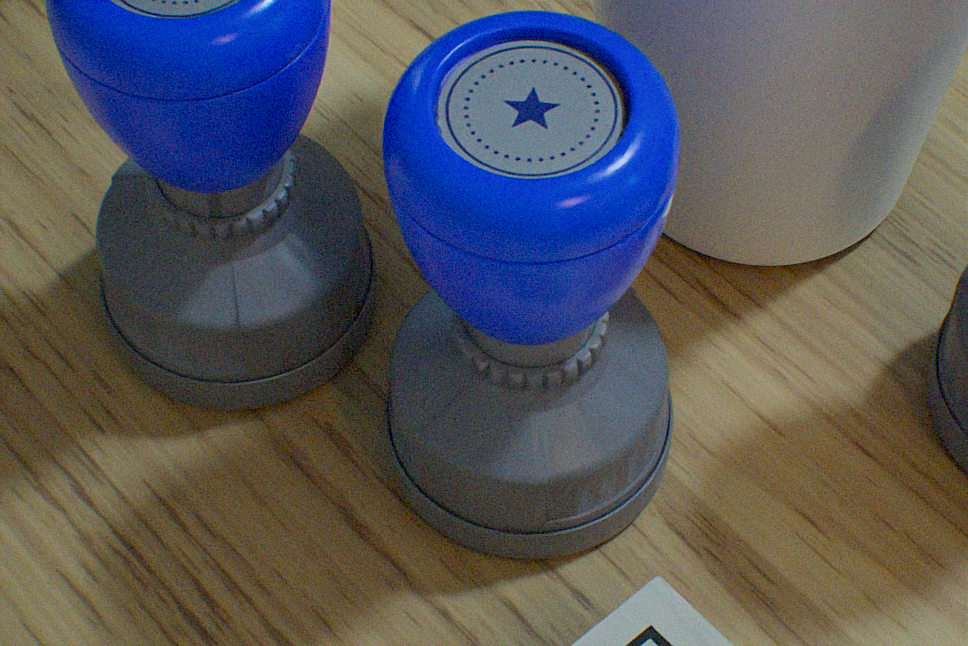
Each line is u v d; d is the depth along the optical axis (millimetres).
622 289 337
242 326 384
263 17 334
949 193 434
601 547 388
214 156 352
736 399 406
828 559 386
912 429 402
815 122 377
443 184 316
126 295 388
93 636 378
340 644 377
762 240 412
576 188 313
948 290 420
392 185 325
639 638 353
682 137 391
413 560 386
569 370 361
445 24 461
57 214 432
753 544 388
